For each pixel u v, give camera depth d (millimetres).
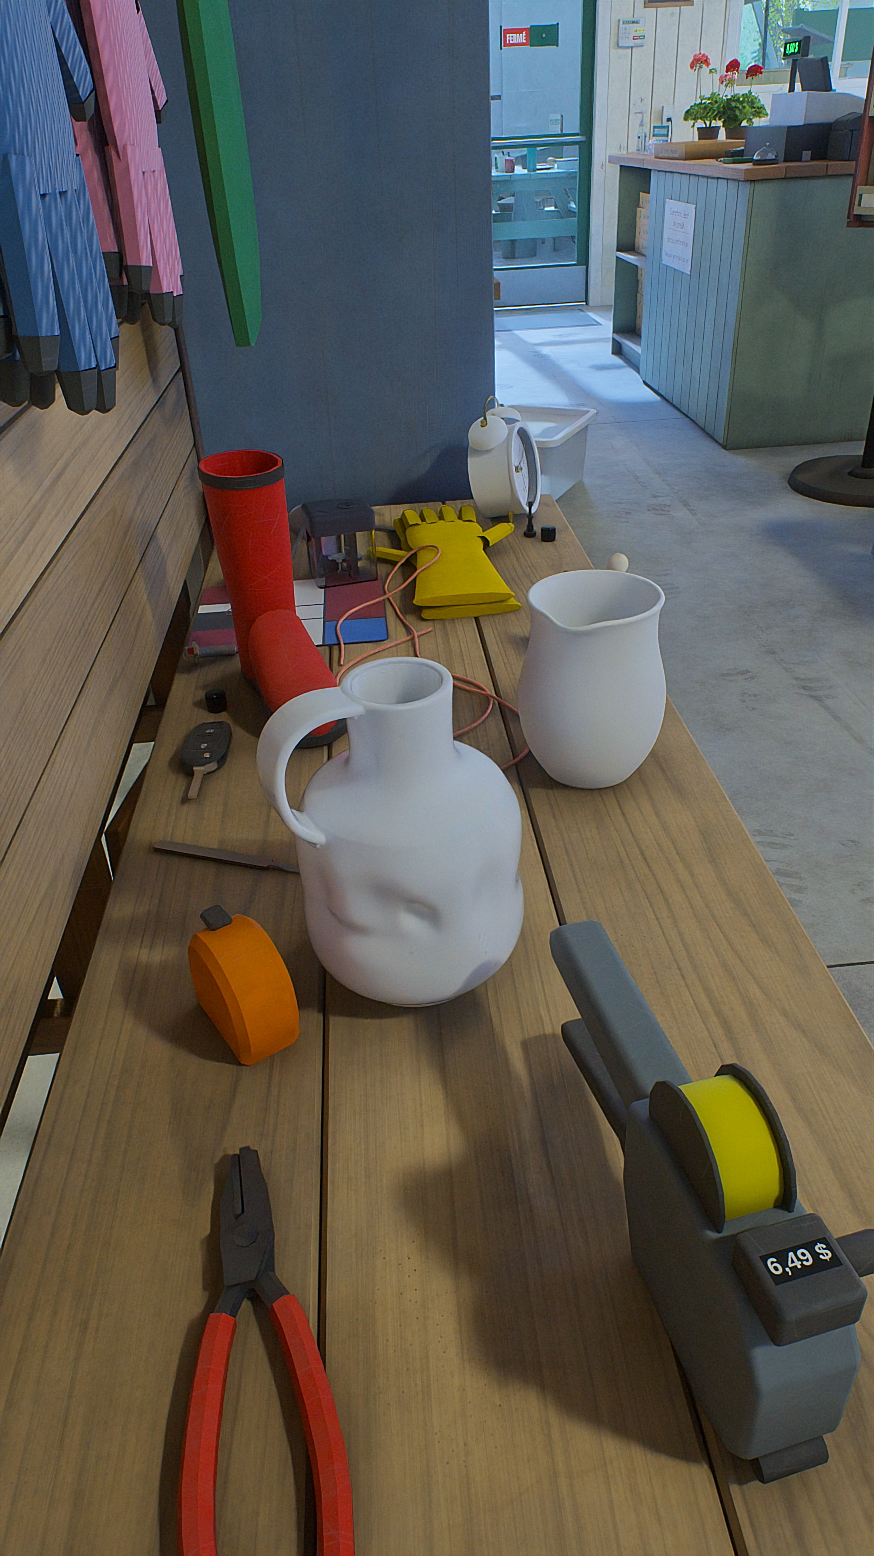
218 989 554
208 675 999
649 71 6168
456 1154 522
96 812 743
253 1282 459
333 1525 375
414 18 1149
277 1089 563
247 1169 505
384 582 1183
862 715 2125
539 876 710
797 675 2287
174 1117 550
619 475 3616
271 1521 388
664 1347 436
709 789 792
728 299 3623
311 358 1333
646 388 4738
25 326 322
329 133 1201
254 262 997
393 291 1298
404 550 1241
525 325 6300
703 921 663
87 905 1178
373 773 541
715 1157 375
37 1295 469
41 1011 1222
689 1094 395
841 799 1872
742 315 3563
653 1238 432
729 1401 379
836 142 3371
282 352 1326
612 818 765
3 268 316
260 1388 429
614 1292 457
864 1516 381
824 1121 529
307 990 626
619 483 3538
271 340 1317
